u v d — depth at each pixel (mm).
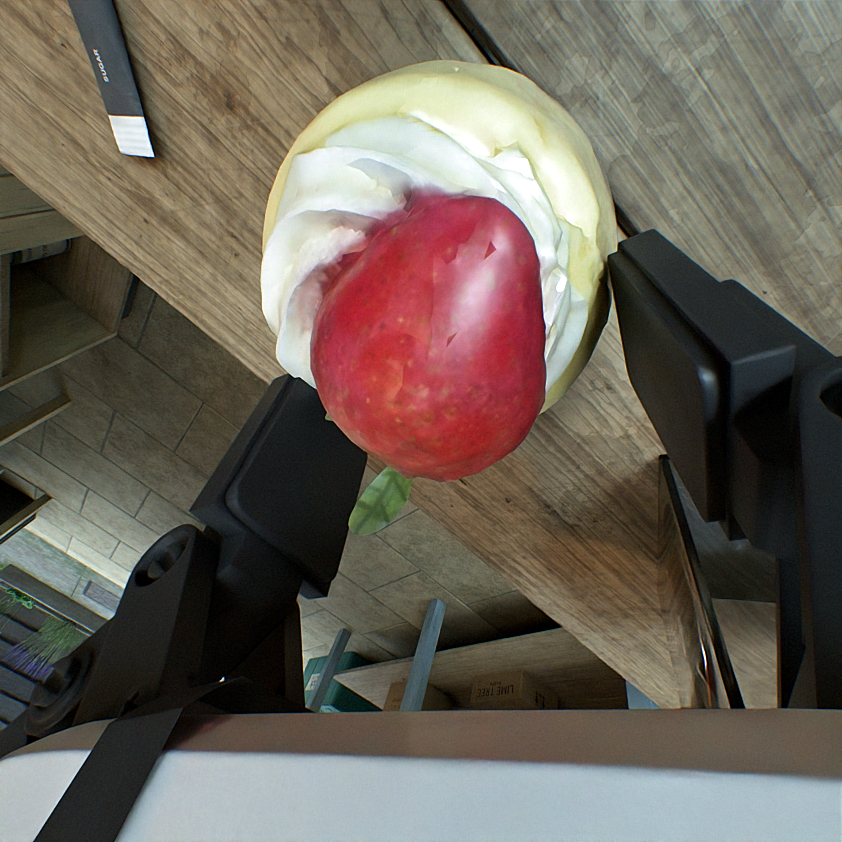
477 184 53
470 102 58
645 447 126
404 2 81
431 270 52
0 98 117
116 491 2171
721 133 79
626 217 93
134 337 1407
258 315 138
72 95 111
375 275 56
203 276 135
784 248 87
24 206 677
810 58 71
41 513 2683
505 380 56
